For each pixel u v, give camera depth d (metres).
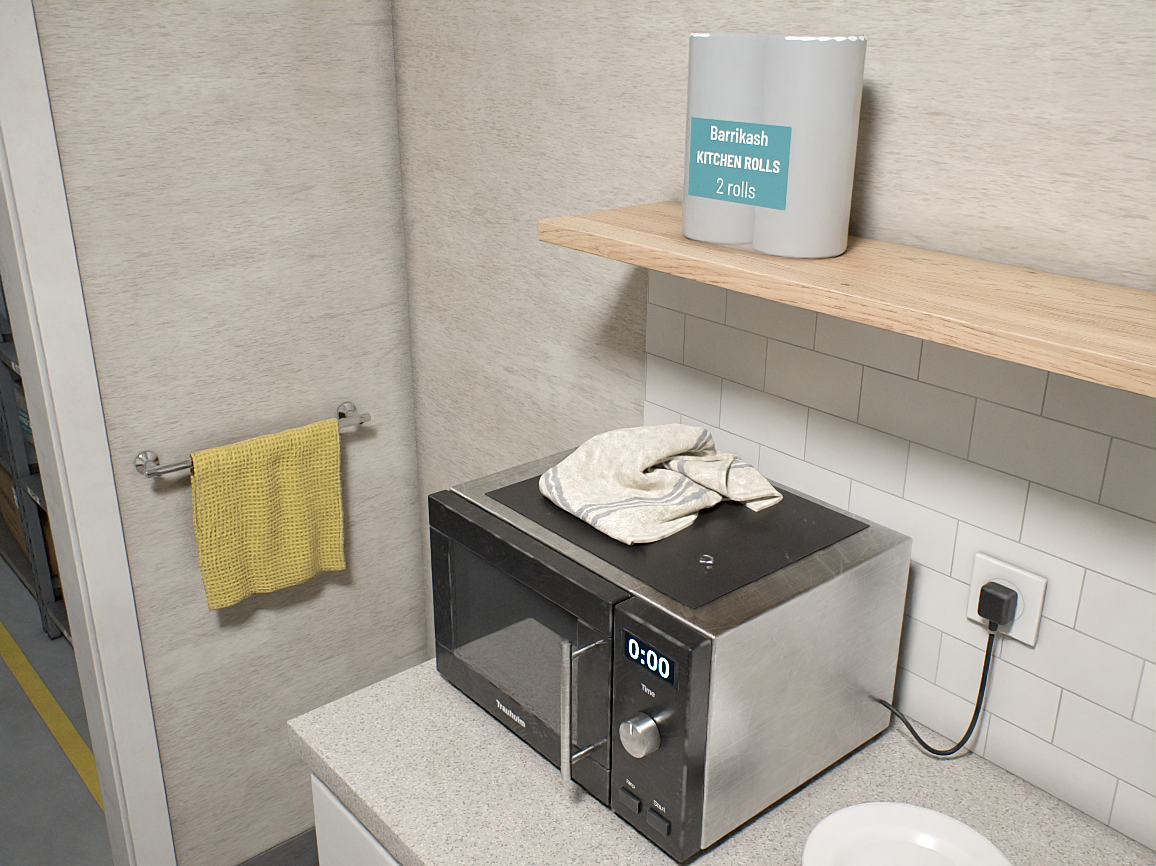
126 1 1.654
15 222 1.641
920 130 1.206
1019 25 1.097
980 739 1.328
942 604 1.323
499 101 1.760
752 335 1.452
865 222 1.288
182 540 1.963
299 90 1.865
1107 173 1.066
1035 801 1.262
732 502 1.349
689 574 1.181
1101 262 1.091
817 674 1.215
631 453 1.343
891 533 1.277
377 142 1.987
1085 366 0.887
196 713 2.085
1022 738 1.282
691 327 1.536
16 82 1.582
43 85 1.605
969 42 1.141
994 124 1.141
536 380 1.864
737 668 1.109
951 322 0.970
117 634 1.923
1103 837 1.210
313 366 2.033
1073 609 1.193
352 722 1.389
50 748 2.775
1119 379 0.869
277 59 1.826
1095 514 1.148
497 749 1.341
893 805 1.182
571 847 1.188
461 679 1.420
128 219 1.745
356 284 2.042
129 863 2.086
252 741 2.186
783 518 1.309
